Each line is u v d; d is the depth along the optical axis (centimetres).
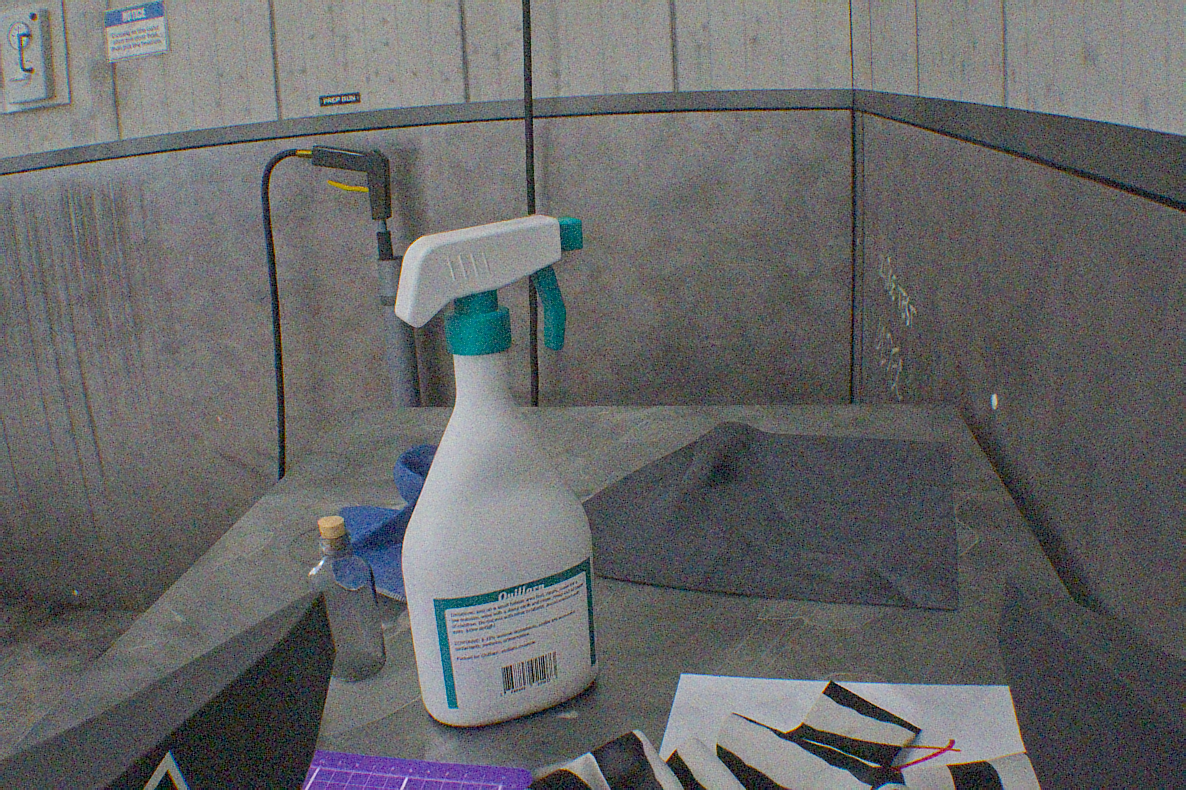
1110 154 55.5
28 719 195.1
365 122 195.0
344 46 190.8
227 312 212.4
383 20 188.2
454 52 188.5
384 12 187.6
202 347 215.9
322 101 194.7
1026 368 77.0
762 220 190.6
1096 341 60.3
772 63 181.0
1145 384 52.1
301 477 90.2
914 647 57.8
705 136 187.1
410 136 194.9
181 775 8.8
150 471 228.4
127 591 241.3
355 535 75.8
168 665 59.6
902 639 58.8
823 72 180.1
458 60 188.9
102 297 215.9
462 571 50.0
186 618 65.5
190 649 61.5
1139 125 50.9
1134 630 52.5
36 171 208.5
